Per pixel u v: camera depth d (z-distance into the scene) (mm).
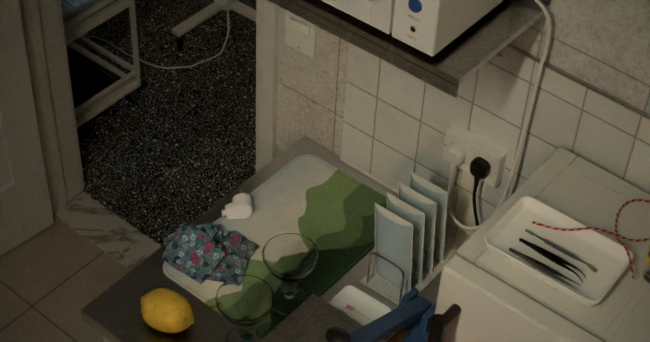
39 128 3197
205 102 3825
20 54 2932
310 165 2306
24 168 3165
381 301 2059
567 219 1736
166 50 4021
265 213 2203
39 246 3324
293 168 2297
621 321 1616
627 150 1826
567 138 1898
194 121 3754
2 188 3153
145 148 3650
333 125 2296
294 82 2304
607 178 1833
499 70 1918
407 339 1922
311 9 1753
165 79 3904
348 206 2227
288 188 2255
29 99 3041
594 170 1846
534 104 1907
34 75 3077
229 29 4124
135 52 3652
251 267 2102
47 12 3001
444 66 1651
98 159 3604
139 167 3585
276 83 2338
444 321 1667
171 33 4094
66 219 3406
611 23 1725
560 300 1642
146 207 3461
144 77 3908
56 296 3190
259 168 2520
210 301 2039
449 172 2134
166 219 3428
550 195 1799
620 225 1757
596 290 1653
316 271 2102
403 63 1686
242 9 4073
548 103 1885
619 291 1658
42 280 3230
